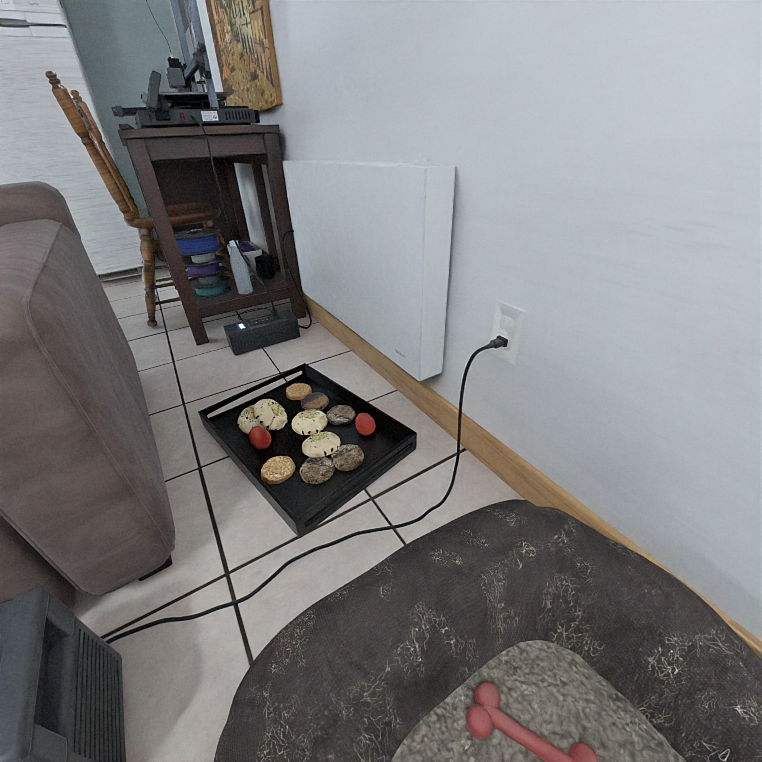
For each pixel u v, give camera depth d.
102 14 2.097
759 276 0.364
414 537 0.719
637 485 0.560
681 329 0.442
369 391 1.146
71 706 0.385
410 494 0.808
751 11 0.305
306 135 1.150
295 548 0.706
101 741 0.407
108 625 0.591
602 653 0.463
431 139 0.698
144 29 2.227
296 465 0.877
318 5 0.865
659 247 0.434
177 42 2.332
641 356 0.495
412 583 0.465
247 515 0.773
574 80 0.452
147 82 2.357
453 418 0.921
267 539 0.724
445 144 0.672
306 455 0.904
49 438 0.423
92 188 1.936
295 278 1.538
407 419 1.026
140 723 0.484
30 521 0.452
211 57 1.773
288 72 1.116
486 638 0.478
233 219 2.048
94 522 0.501
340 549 0.702
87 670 0.438
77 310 0.549
